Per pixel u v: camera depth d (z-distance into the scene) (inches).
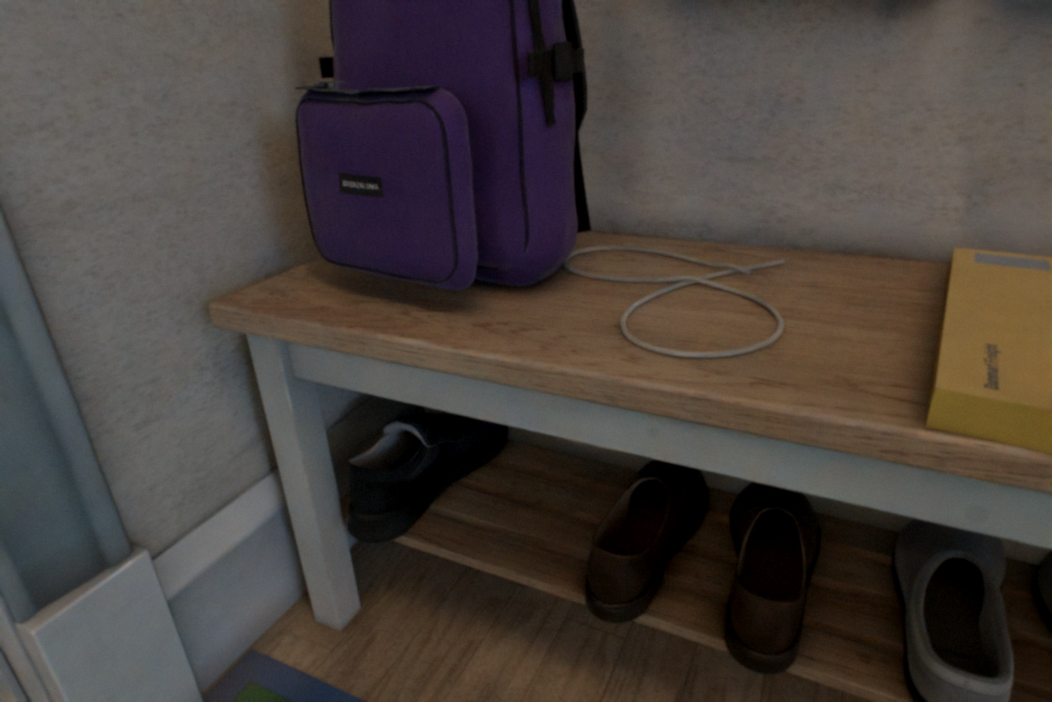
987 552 25.87
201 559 29.75
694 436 20.61
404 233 23.22
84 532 24.52
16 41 20.68
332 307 25.41
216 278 28.70
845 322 22.36
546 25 22.24
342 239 24.99
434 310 24.74
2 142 20.77
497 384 23.24
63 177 22.53
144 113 24.70
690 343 21.30
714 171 30.89
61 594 24.25
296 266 32.81
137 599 26.35
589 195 34.06
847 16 26.28
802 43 27.31
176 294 27.09
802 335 21.54
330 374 26.87
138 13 23.92
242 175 29.07
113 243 24.42
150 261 25.84
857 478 18.84
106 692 25.77
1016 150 25.67
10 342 21.30
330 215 24.84
